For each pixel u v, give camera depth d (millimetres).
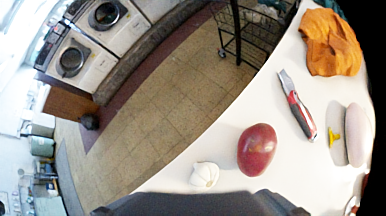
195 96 1158
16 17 957
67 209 2219
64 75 1117
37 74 1097
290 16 250
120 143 1554
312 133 98
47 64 1010
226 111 221
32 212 1543
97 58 1381
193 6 1259
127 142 1493
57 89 1339
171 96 1302
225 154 206
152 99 1428
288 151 137
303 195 91
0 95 2359
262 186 152
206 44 1193
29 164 2488
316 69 88
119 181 1439
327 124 79
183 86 1250
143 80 1577
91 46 1223
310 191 81
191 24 1369
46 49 881
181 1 1229
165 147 1216
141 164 1321
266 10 443
